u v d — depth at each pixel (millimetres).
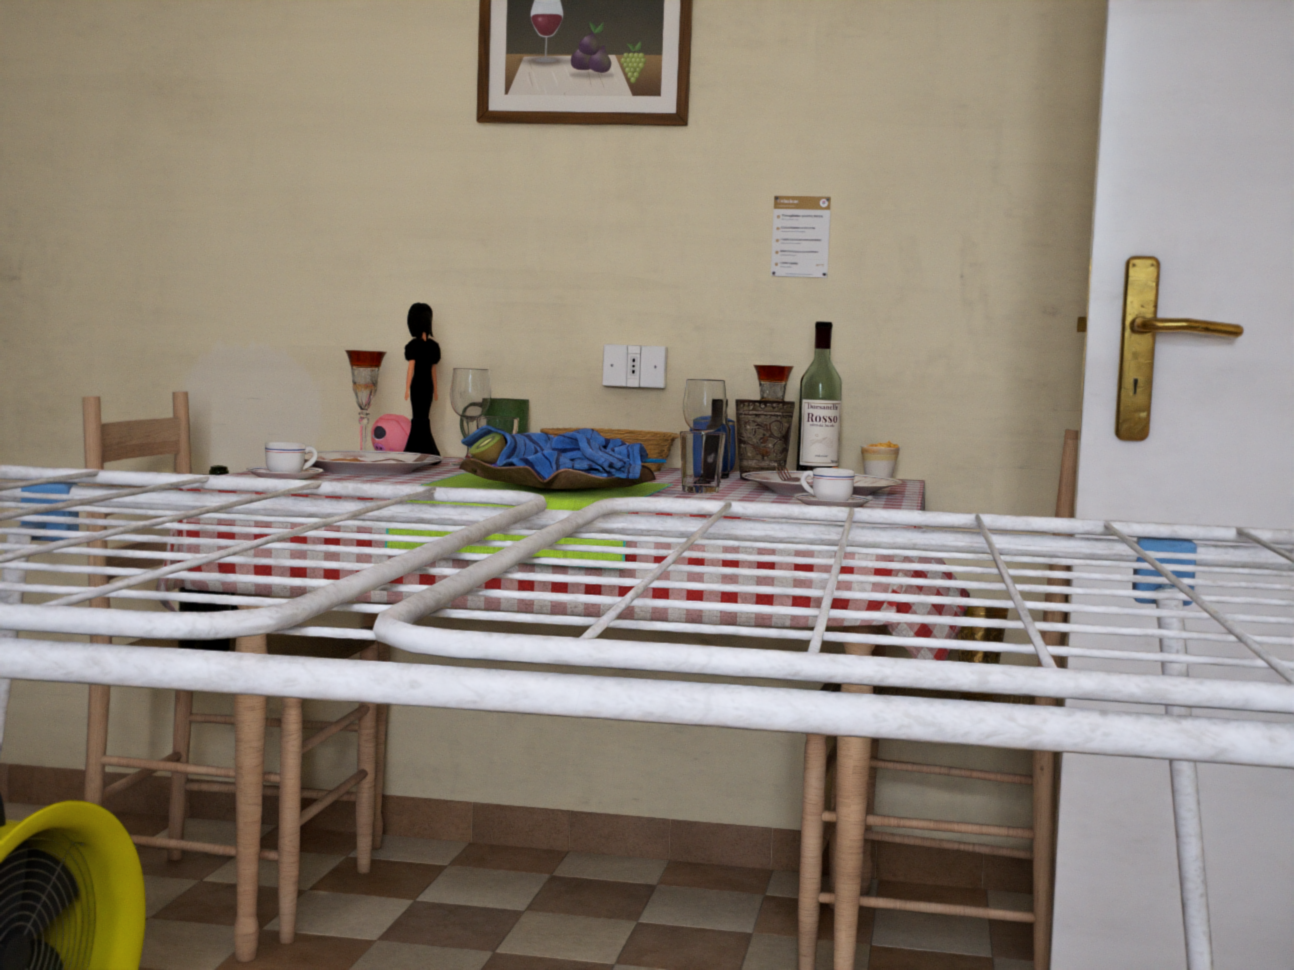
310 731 3305
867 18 3000
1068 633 2168
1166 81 2077
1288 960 2141
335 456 2880
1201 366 2098
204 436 3291
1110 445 2126
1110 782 2161
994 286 3000
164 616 588
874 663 550
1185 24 2068
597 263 3124
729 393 3101
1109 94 2090
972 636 2558
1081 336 2981
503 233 3151
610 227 3114
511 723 3230
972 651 2563
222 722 3062
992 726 539
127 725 3373
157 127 3254
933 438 3042
